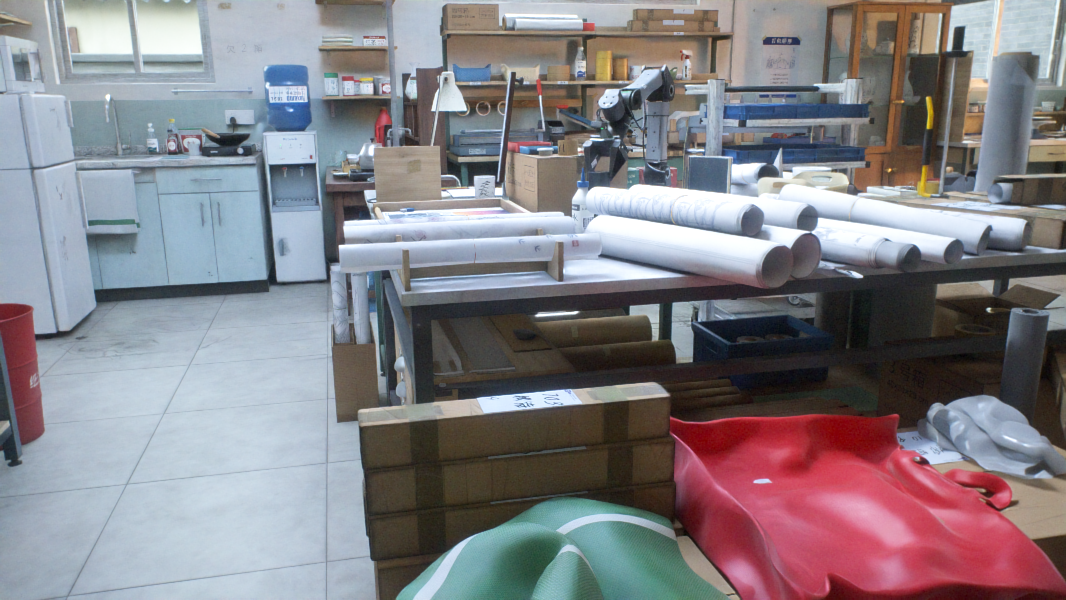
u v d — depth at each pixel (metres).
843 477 1.552
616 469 1.368
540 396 1.379
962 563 1.284
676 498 1.456
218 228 4.790
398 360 2.459
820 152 3.494
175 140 4.979
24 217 3.882
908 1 6.048
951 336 2.507
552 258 1.746
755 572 1.246
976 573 1.273
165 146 5.112
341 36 5.016
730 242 1.656
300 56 5.182
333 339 3.038
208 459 2.674
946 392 2.228
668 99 2.626
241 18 5.052
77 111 4.969
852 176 3.720
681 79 5.679
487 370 2.237
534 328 2.642
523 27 5.196
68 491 2.465
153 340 4.018
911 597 1.180
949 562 1.273
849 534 1.359
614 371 1.817
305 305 4.671
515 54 5.486
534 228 1.878
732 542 1.297
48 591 1.960
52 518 2.305
